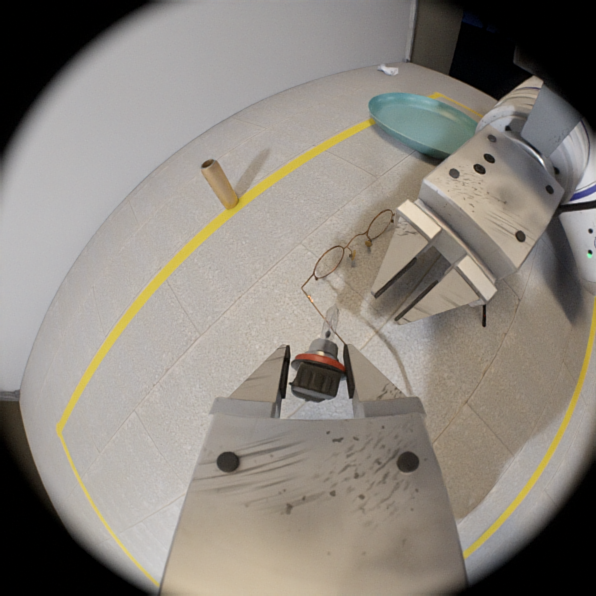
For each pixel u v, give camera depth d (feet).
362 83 1.145
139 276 0.772
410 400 0.242
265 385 0.296
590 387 0.333
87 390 0.640
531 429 0.387
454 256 0.341
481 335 0.534
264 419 0.182
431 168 0.761
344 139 0.872
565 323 0.464
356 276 0.647
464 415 0.471
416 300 0.331
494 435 0.424
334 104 1.021
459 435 0.453
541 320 0.498
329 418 0.532
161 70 0.567
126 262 0.815
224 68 0.792
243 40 0.673
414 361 0.548
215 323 0.658
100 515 0.407
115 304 0.751
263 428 0.173
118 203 0.996
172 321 0.682
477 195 0.247
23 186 0.372
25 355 0.758
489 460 0.397
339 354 0.584
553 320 0.484
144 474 0.507
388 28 0.938
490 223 0.237
